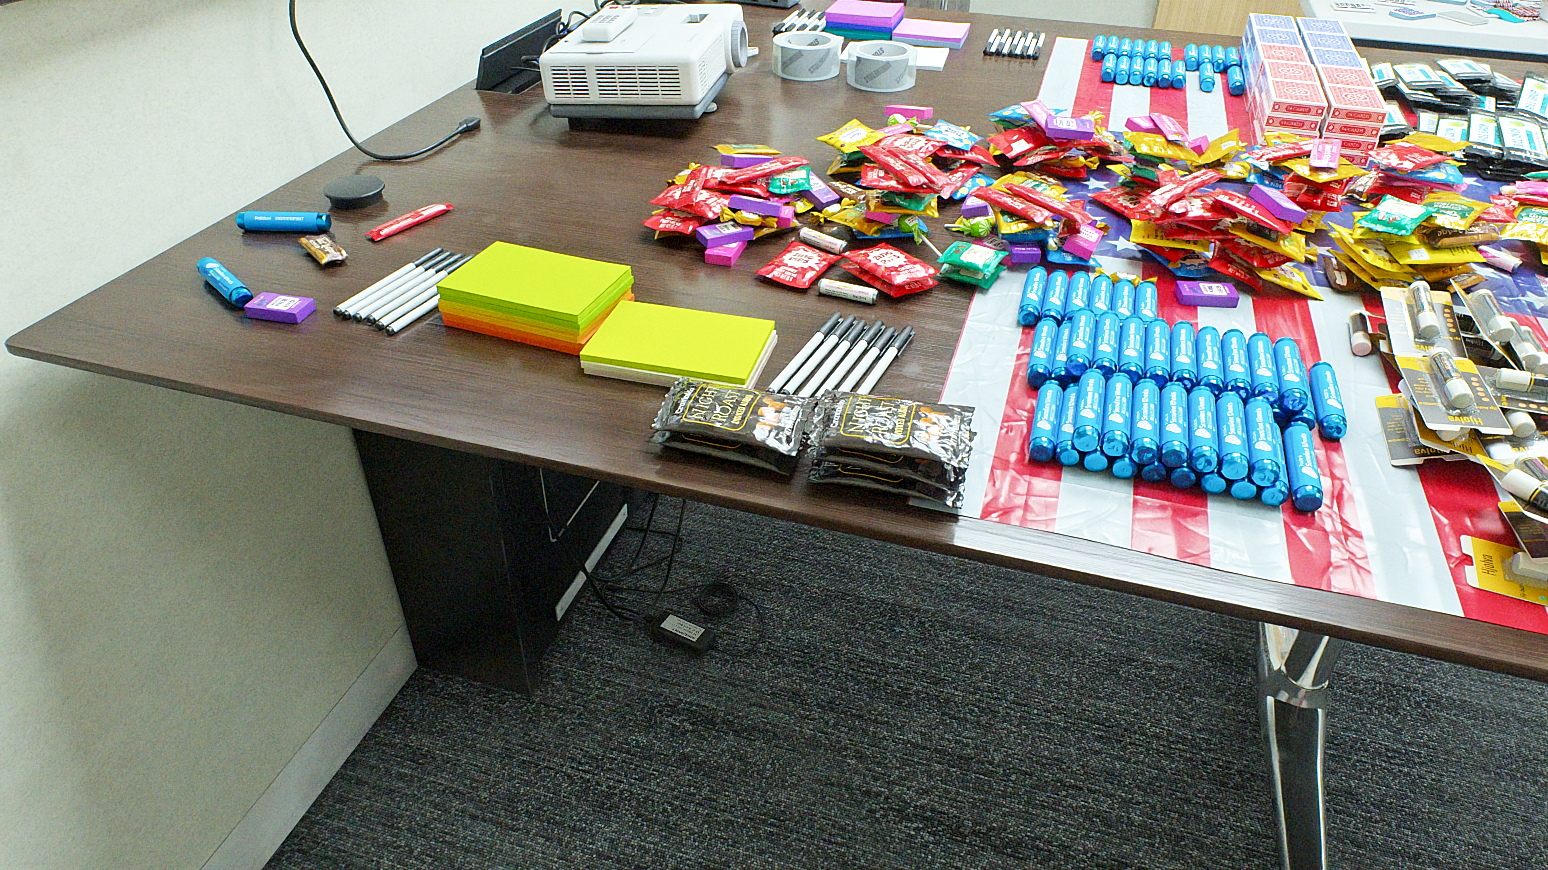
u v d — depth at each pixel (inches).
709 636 72.93
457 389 35.33
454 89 64.12
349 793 63.62
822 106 59.80
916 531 29.68
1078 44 70.95
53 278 40.75
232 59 47.20
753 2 78.42
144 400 46.03
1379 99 52.61
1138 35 73.15
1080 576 28.46
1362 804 63.93
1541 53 101.99
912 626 75.60
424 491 61.12
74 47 39.81
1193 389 33.42
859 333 38.24
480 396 35.01
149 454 46.85
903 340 37.65
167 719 50.92
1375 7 109.80
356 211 47.10
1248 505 30.78
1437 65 68.13
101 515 44.98
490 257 39.89
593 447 32.75
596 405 34.66
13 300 39.35
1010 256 42.72
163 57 43.69
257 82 48.87
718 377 34.91
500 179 50.36
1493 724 69.06
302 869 59.51
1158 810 63.40
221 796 55.72
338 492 60.52
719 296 40.98
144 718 49.48
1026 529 29.81
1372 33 105.29
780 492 31.04
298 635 59.44
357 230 45.47
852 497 30.89
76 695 45.48
